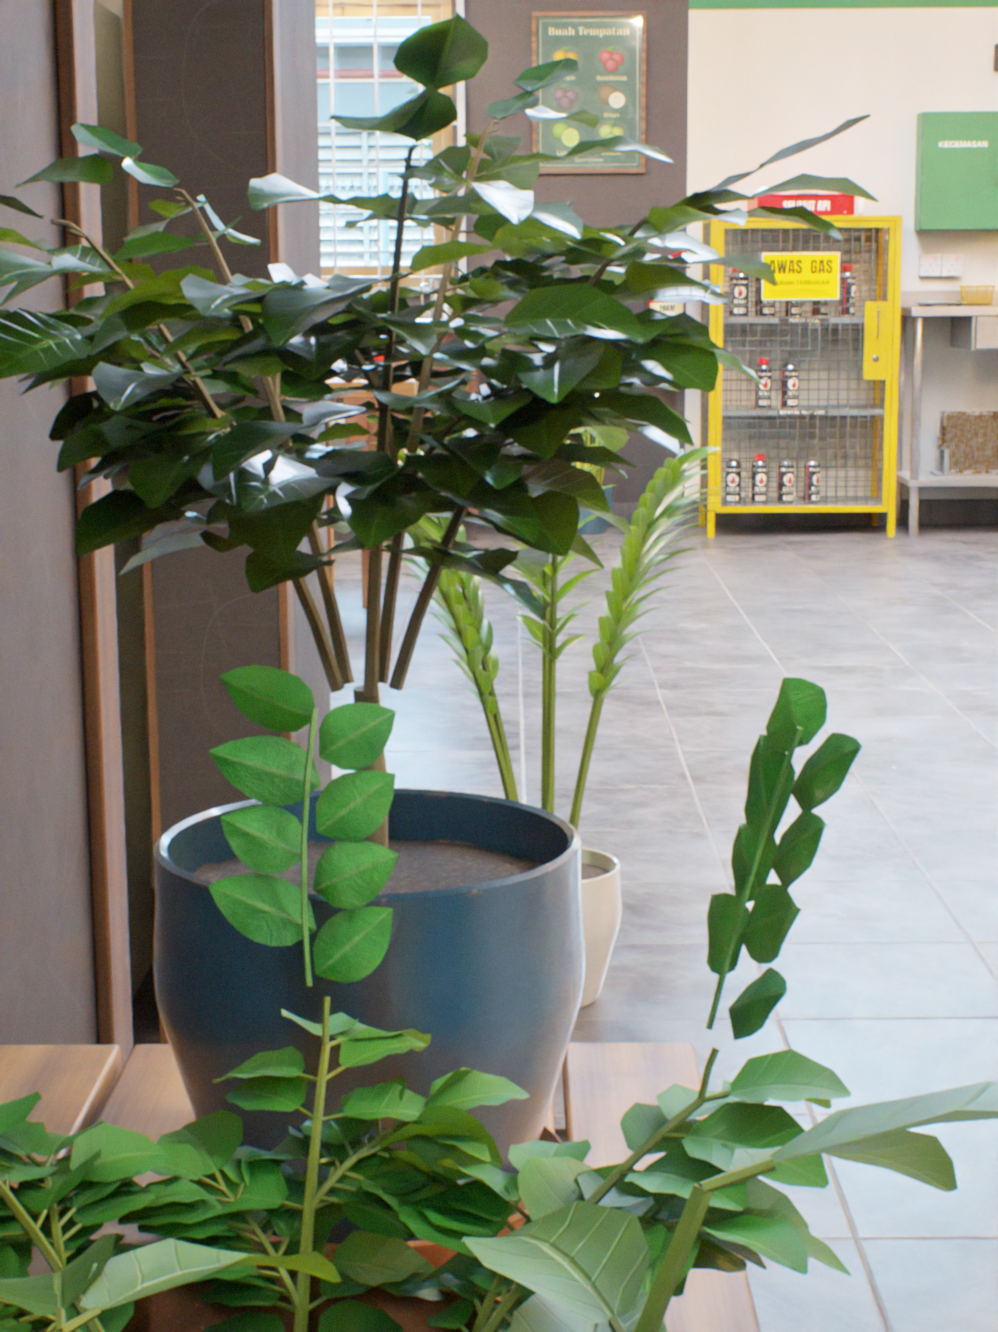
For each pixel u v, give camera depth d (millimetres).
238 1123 607
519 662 5724
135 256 890
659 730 4847
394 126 671
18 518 1230
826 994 3050
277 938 615
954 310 8277
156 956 859
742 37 8533
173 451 797
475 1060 816
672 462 2767
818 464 8512
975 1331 2071
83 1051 1092
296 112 2838
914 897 3526
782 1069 538
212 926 815
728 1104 535
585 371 735
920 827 3975
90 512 786
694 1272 845
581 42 8536
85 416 838
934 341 8742
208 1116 620
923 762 4509
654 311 834
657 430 806
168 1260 314
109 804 1438
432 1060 807
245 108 2477
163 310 726
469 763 4528
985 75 8553
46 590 1302
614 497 8865
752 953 531
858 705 5117
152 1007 3014
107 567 1436
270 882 620
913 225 8660
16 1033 1218
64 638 1354
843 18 8517
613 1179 533
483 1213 560
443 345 933
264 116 2478
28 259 770
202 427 787
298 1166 828
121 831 1482
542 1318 260
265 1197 586
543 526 800
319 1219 588
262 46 2464
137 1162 575
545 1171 558
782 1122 527
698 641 6038
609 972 3153
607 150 896
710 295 859
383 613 876
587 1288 240
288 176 2732
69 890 1365
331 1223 585
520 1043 828
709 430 8395
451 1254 832
